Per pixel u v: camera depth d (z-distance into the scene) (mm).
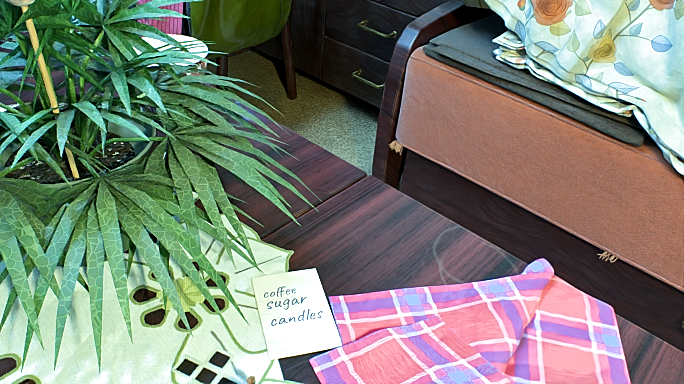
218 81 443
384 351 370
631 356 394
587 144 1047
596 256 1171
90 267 307
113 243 311
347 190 522
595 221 1102
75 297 390
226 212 370
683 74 846
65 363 347
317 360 364
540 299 429
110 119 304
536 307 419
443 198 1390
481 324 391
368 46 1660
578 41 939
